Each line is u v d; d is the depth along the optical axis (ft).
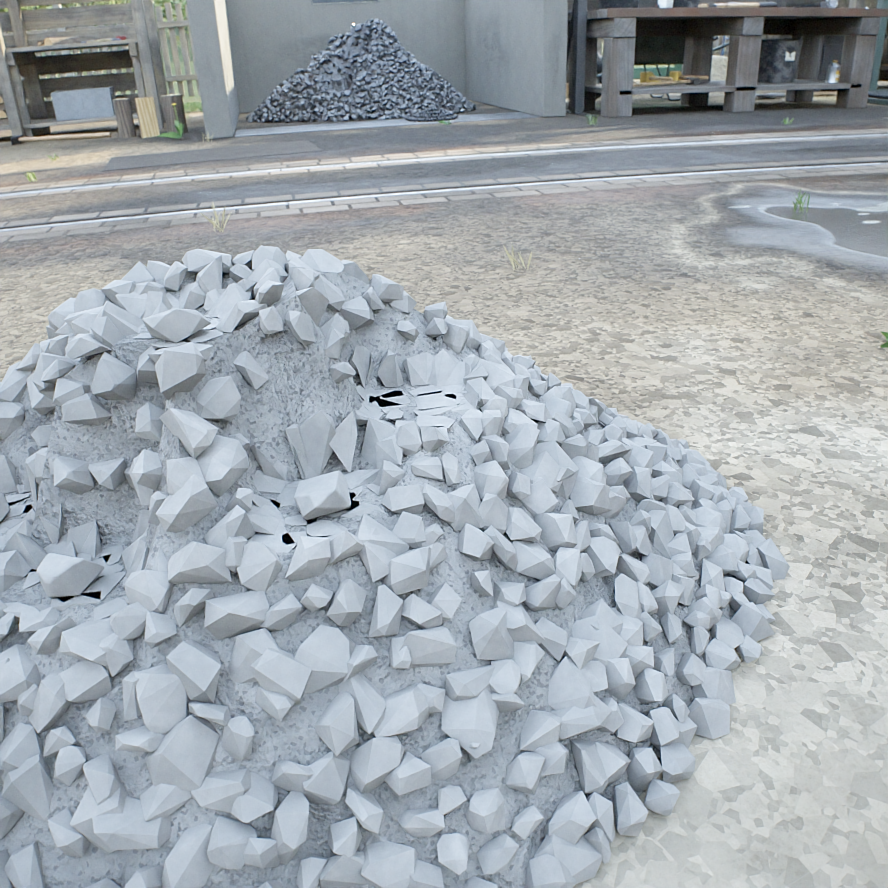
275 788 1.846
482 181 11.432
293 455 2.358
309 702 1.926
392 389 2.695
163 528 2.021
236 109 23.658
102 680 1.892
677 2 20.536
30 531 2.306
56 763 1.812
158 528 2.026
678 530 2.795
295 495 2.150
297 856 1.810
